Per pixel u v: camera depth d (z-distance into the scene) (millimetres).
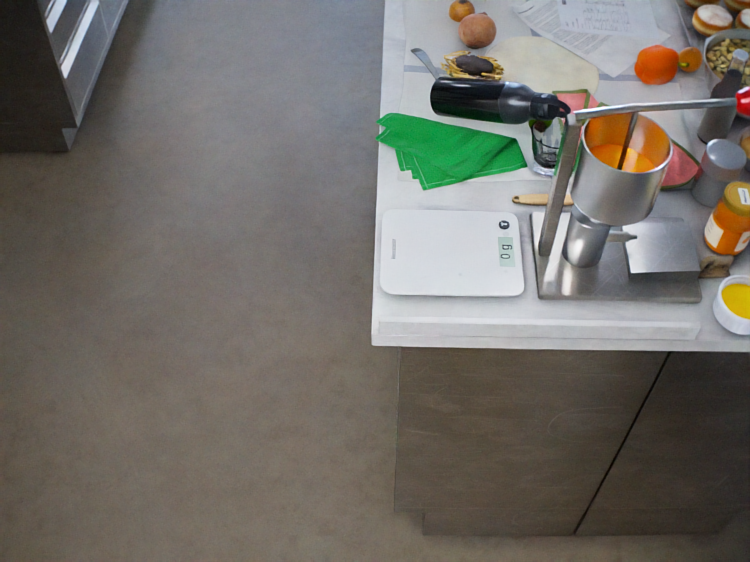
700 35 1735
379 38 3149
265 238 2556
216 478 2088
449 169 1466
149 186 2686
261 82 2993
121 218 2604
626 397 1456
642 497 1805
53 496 2046
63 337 2336
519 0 1793
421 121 1528
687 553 1965
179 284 2451
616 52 1685
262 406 2213
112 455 2120
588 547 1981
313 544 1987
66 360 2290
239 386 2248
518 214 1418
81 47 2686
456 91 1482
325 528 2012
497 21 1744
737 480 1737
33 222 2595
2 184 2697
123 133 2837
